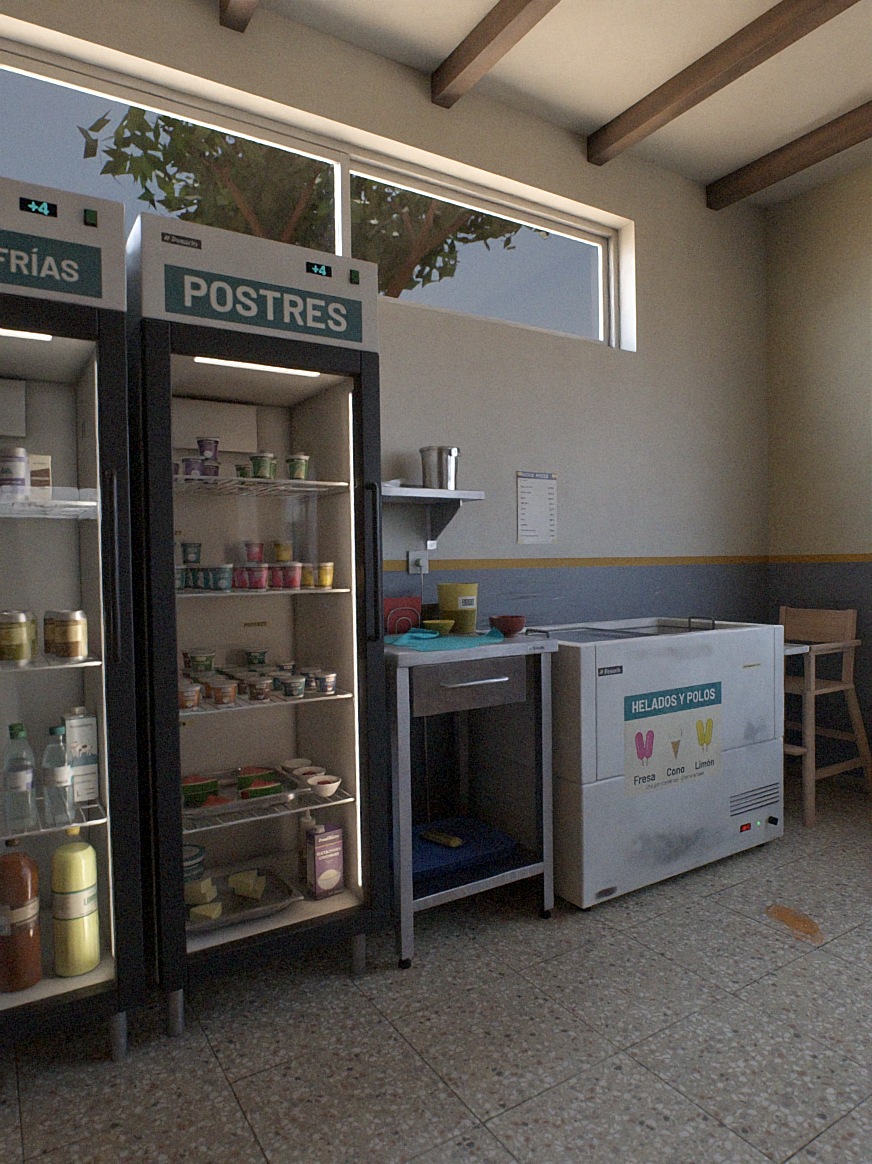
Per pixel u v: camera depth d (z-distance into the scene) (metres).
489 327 2.908
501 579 2.954
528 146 3.003
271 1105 1.537
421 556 2.742
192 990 1.967
